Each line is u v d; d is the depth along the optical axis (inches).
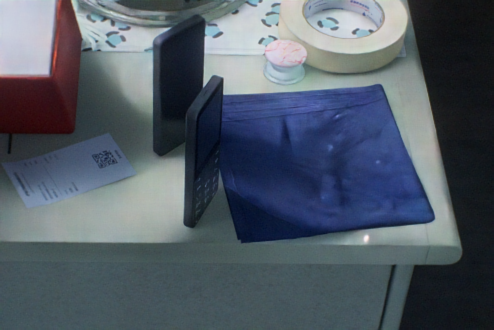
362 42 43.07
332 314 41.08
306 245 37.18
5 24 36.97
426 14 94.75
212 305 40.45
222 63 43.35
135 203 37.97
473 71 89.85
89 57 43.14
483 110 86.63
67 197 37.94
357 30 45.22
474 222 78.33
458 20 94.43
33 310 40.26
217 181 38.09
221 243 36.96
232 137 40.24
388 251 37.55
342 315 41.14
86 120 40.67
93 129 40.37
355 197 38.52
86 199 37.96
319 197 38.42
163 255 37.26
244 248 37.17
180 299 40.15
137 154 39.61
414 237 37.63
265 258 37.56
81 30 42.48
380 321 41.99
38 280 39.12
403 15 44.41
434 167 40.03
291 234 37.20
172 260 37.45
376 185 38.98
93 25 43.57
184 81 38.07
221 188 38.69
